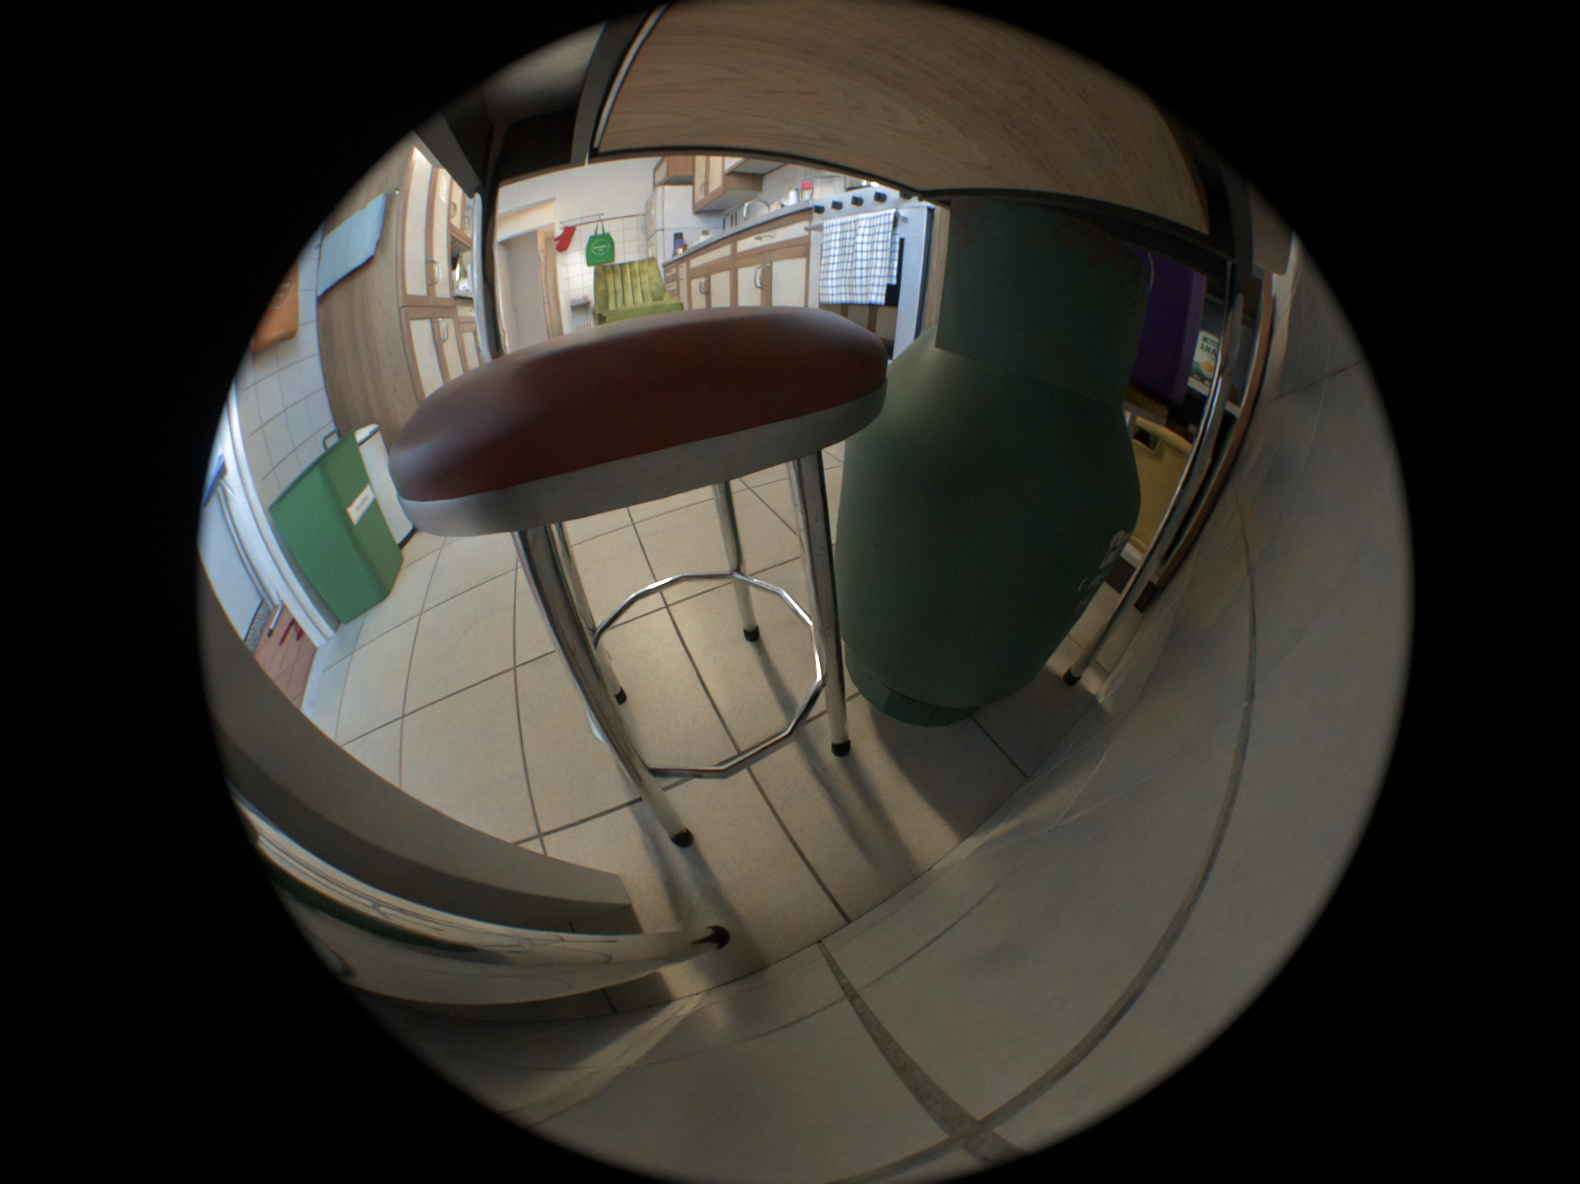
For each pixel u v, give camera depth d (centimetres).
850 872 34.4
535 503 8.2
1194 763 7.5
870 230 70.0
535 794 37.0
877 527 30.5
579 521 81.6
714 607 62.9
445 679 46.8
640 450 8.5
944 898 19.1
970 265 17.4
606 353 7.9
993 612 27.7
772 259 121.1
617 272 174.1
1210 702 9.3
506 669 50.5
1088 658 47.3
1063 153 8.0
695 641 57.6
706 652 56.2
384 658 46.7
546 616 15.0
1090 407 19.4
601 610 61.3
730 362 8.6
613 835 35.3
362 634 49.7
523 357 8.2
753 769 43.5
